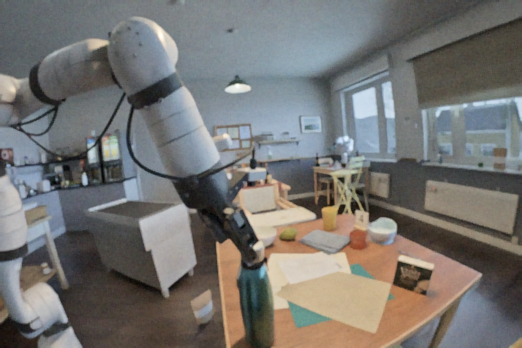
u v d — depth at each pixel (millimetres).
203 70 3391
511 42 846
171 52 219
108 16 1441
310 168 4481
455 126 1832
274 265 714
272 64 3411
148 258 1463
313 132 4374
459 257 1368
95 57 189
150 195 3901
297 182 4461
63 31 1379
